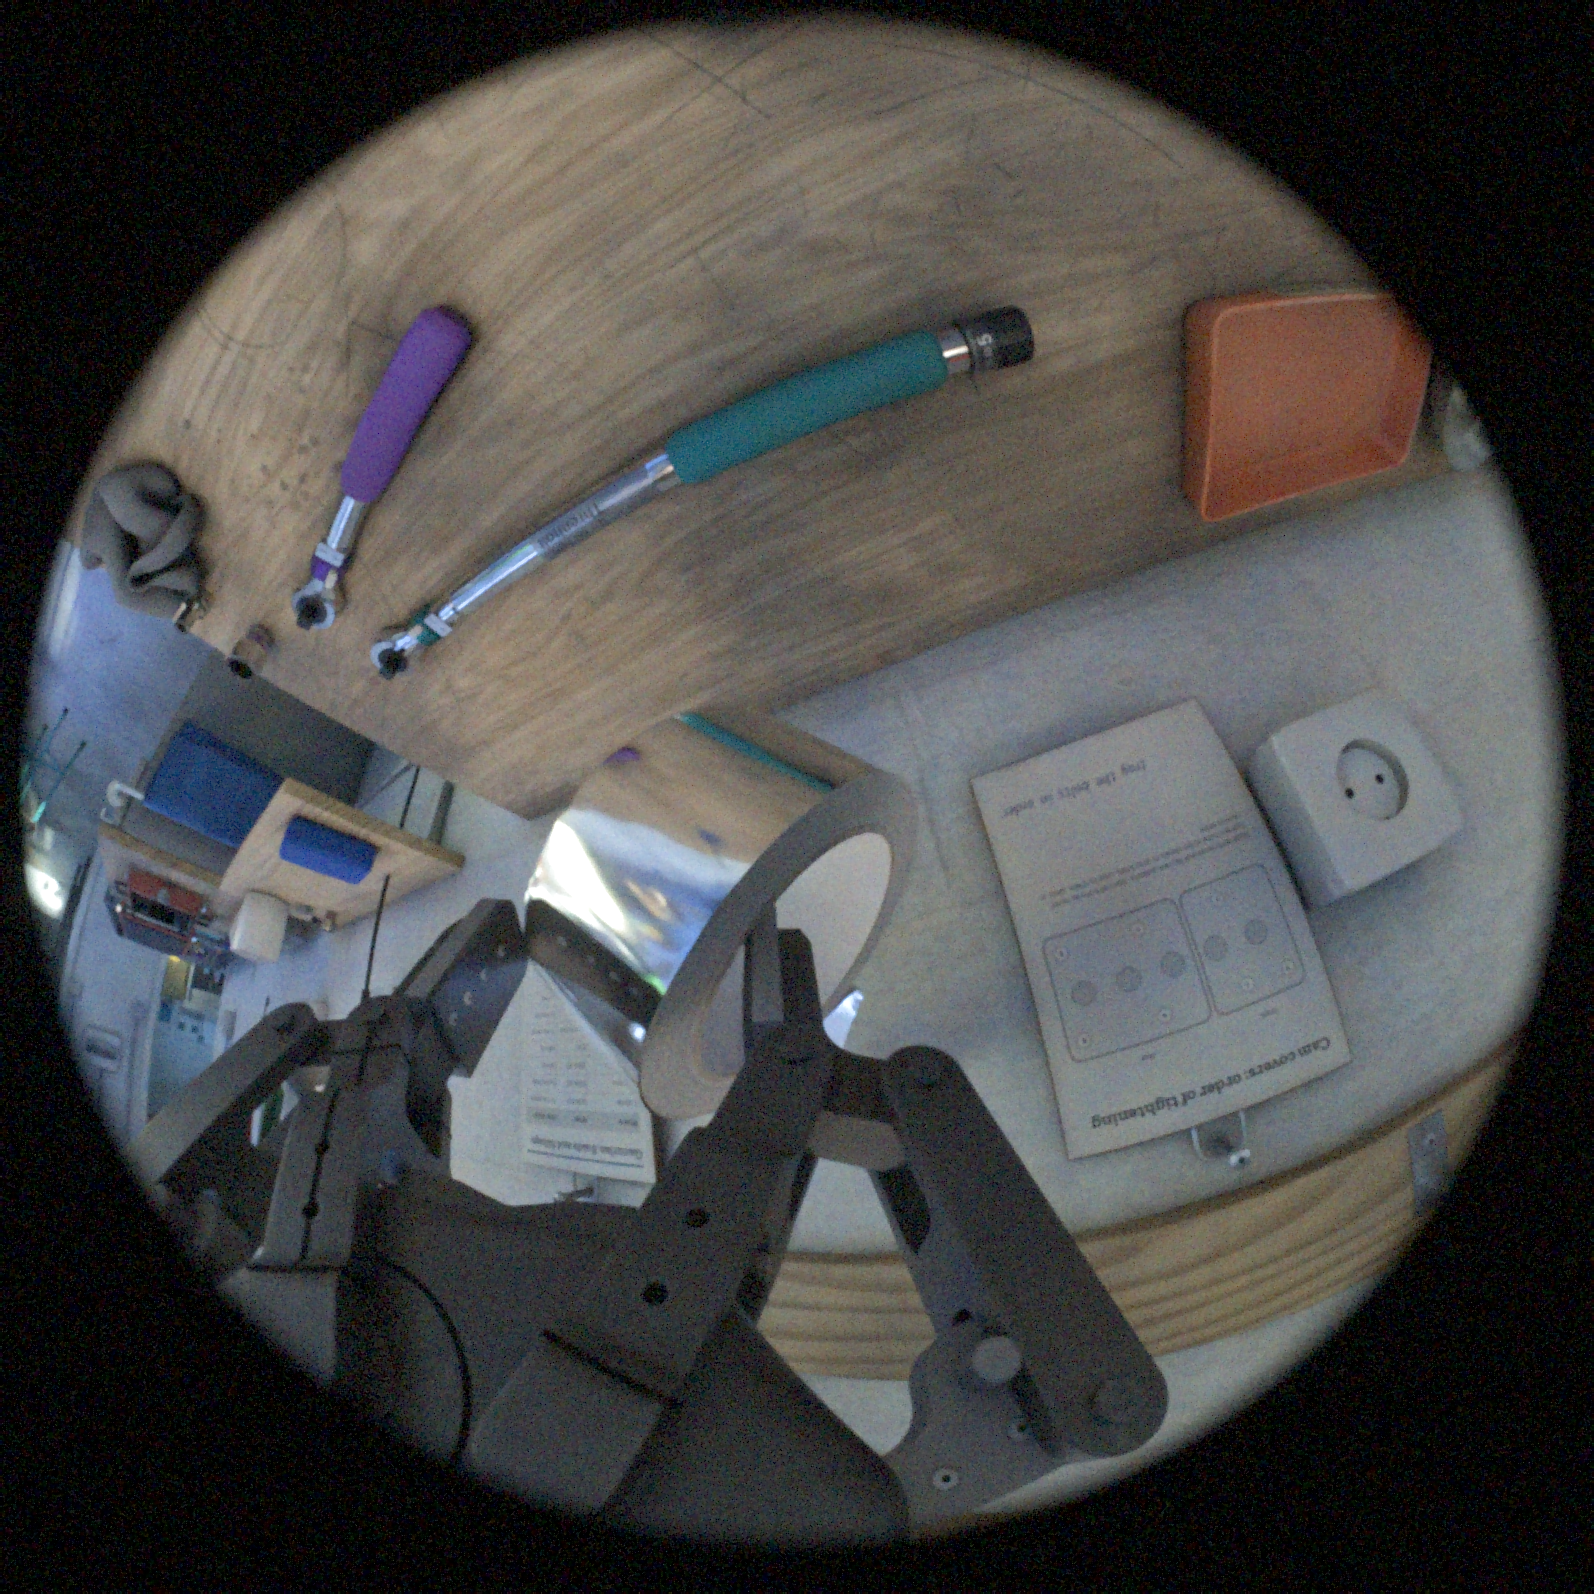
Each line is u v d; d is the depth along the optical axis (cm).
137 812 43.1
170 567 15.1
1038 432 20.9
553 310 14.1
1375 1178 9.4
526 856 46.1
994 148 9.7
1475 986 10.5
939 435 21.2
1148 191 9.9
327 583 19.6
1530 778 10.9
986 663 32.0
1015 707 29.8
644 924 8.9
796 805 9.6
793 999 8.6
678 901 8.8
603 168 9.7
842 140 9.8
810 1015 8.2
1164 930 19.9
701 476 19.8
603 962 9.1
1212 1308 10.6
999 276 14.4
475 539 22.3
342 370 13.0
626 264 13.2
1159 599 27.8
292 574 20.3
